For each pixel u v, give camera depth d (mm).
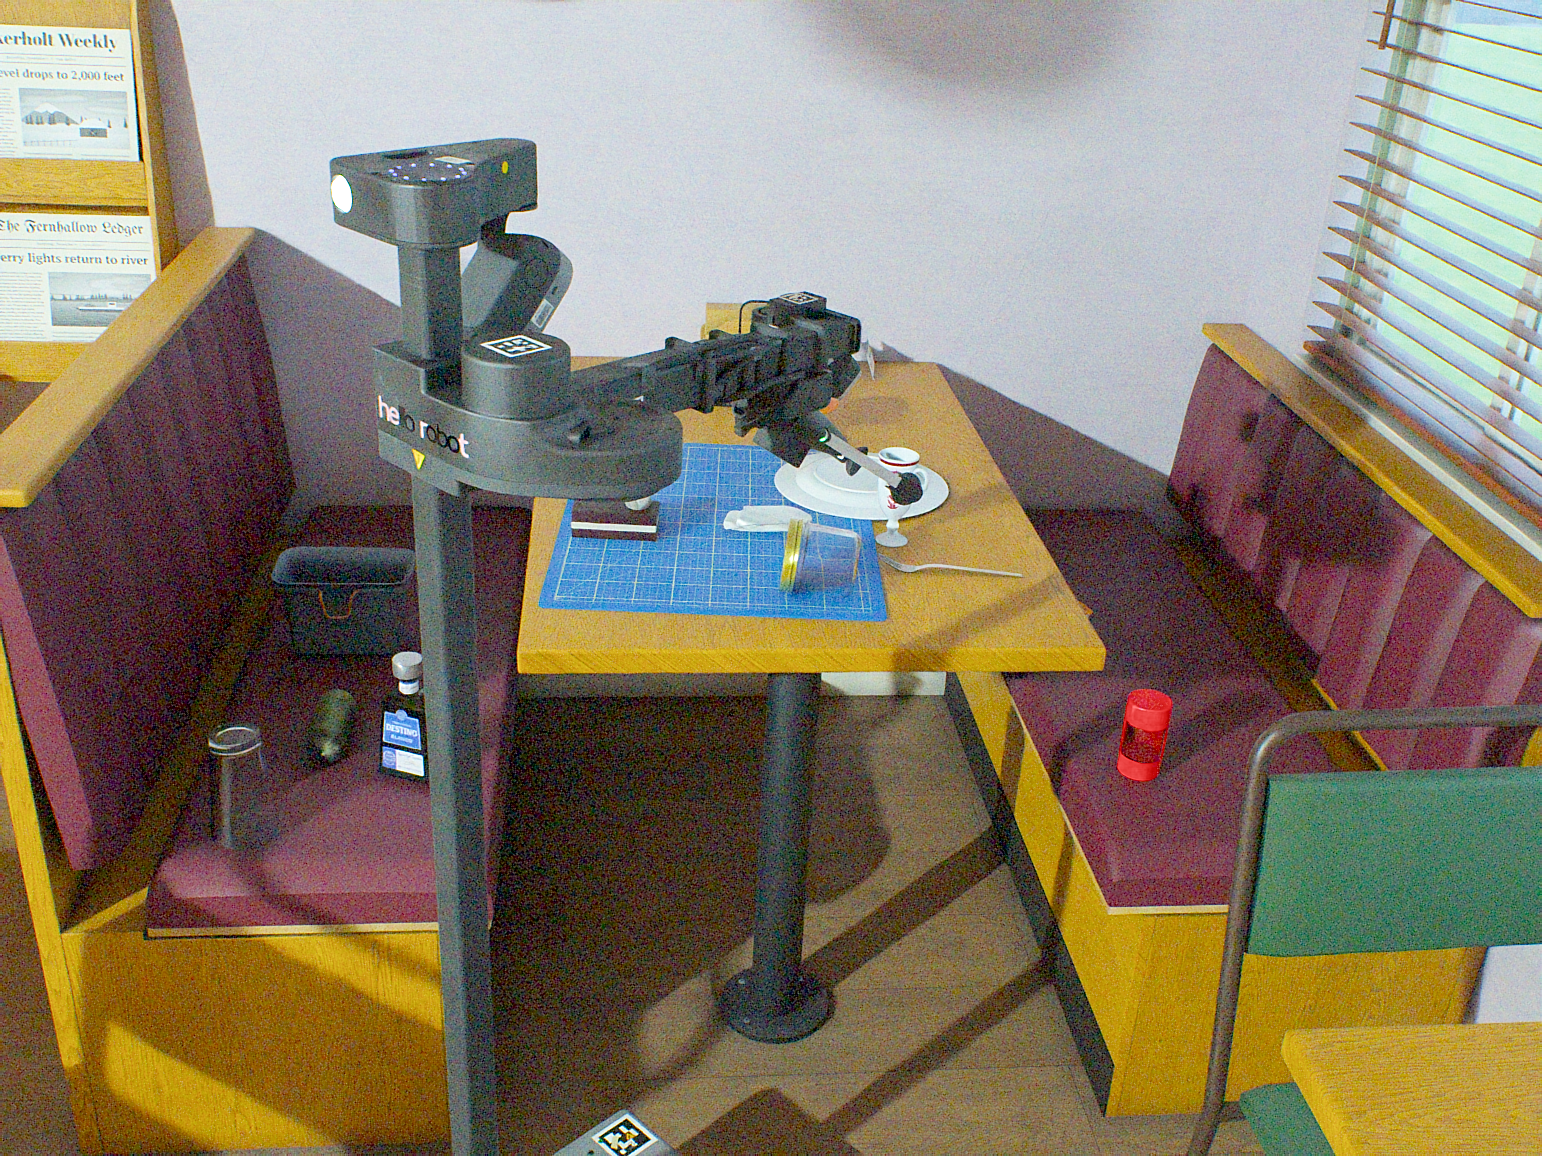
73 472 1841
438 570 1300
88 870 2015
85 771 1823
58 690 1770
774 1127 2183
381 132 2684
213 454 2392
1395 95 2575
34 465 1714
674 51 2671
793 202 2808
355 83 2643
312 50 2613
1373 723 1572
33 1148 2084
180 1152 2090
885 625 1966
